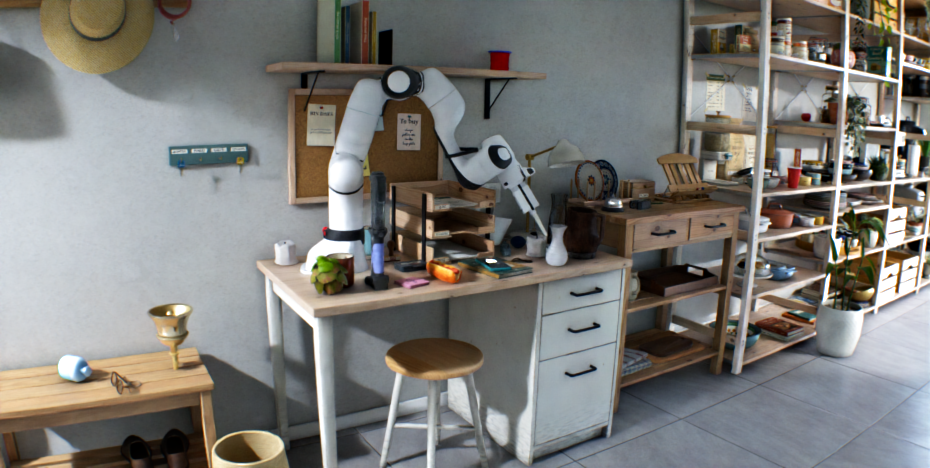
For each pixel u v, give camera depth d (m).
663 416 2.649
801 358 3.239
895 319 3.817
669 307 3.429
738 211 2.911
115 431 2.046
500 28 2.623
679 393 2.872
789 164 3.940
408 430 2.531
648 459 2.304
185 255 2.105
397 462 2.285
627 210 2.716
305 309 1.778
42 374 1.814
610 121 3.025
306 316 1.895
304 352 2.393
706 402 2.769
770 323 3.518
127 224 1.986
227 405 2.259
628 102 3.070
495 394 2.424
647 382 3.004
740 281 3.234
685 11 3.163
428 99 2.050
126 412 1.750
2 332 1.804
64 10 1.725
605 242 2.661
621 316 2.394
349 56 2.146
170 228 2.065
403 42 2.408
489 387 2.456
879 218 3.946
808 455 2.254
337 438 2.442
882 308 4.060
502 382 2.378
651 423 2.590
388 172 2.451
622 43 2.993
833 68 3.167
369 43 2.208
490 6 2.581
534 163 2.824
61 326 1.909
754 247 2.963
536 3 2.698
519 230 2.738
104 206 1.937
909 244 4.903
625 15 2.978
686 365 3.201
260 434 1.926
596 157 3.012
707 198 3.059
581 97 2.908
